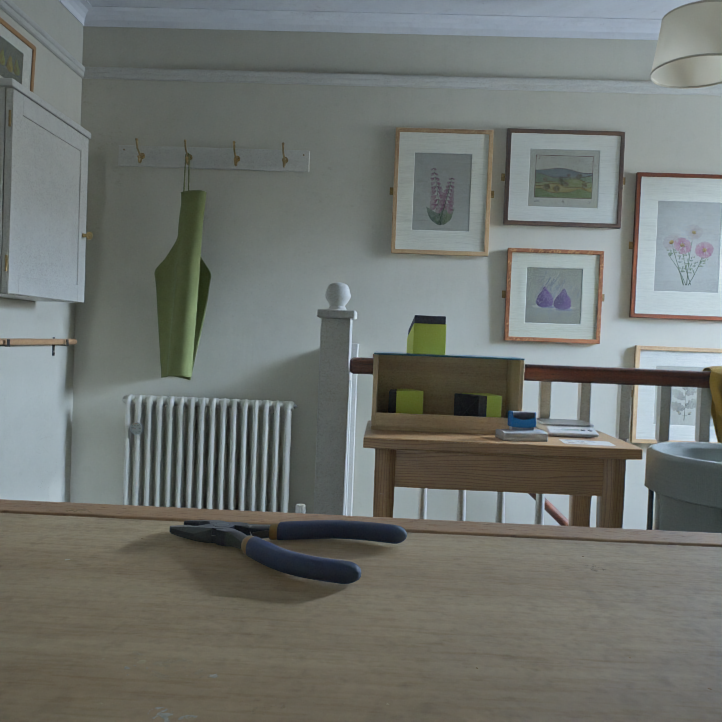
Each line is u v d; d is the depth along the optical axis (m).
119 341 3.149
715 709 0.197
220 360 3.135
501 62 3.061
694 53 2.446
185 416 3.091
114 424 3.158
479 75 3.066
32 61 2.650
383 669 0.213
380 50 3.078
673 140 3.044
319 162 3.099
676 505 1.716
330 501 2.116
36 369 2.824
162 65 3.112
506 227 3.078
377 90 3.082
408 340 1.973
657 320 3.065
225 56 3.102
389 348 3.108
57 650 0.217
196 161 3.099
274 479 3.039
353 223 3.100
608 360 3.076
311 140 3.098
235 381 3.135
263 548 0.302
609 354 3.076
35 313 2.798
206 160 3.098
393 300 3.102
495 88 3.055
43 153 2.426
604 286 3.069
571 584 0.296
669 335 3.065
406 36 3.072
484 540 0.357
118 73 3.103
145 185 3.128
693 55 2.445
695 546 0.361
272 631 0.237
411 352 1.926
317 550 0.330
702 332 3.060
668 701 0.200
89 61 3.123
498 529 0.380
